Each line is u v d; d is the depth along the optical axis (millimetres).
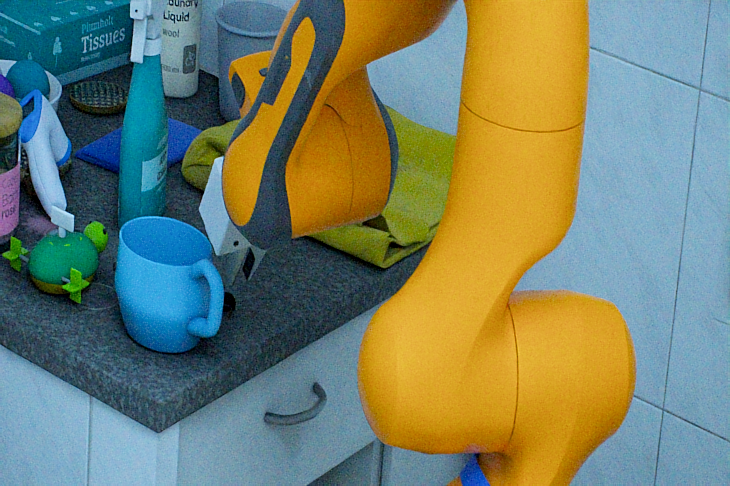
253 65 2336
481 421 1894
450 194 1886
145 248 2480
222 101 2973
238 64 2333
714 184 2665
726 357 2702
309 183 2147
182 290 2377
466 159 1857
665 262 2729
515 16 1804
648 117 2704
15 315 2451
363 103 2190
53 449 2450
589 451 1946
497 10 1812
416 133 2855
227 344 2446
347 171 2168
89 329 2441
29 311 2462
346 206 2180
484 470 1985
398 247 2688
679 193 2698
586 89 1849
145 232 2473
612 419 1936
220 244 2351
